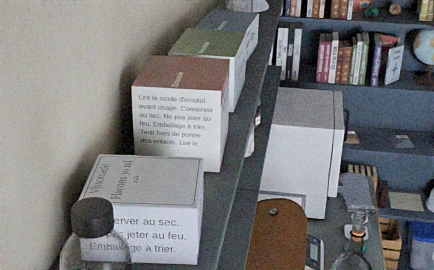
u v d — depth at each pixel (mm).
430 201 3346
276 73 2468
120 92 1088
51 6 770
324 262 2196
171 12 1432
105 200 663
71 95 861
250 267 1908
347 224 2374
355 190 2584
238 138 1182
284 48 3003
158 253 832
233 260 1396
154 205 803
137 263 840
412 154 3109
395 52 2981
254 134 1973
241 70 1360
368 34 3172
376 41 2955
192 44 1307
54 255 848
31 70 729
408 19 2898
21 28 695
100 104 987
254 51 1645
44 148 785
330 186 2347
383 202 3334
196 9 1740
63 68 825
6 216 697
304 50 3267
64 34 818
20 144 717
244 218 1547
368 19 2892
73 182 897
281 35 2978
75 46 860
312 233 2353
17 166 714
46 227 812
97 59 955
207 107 1011
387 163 3470
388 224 3640
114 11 1018
